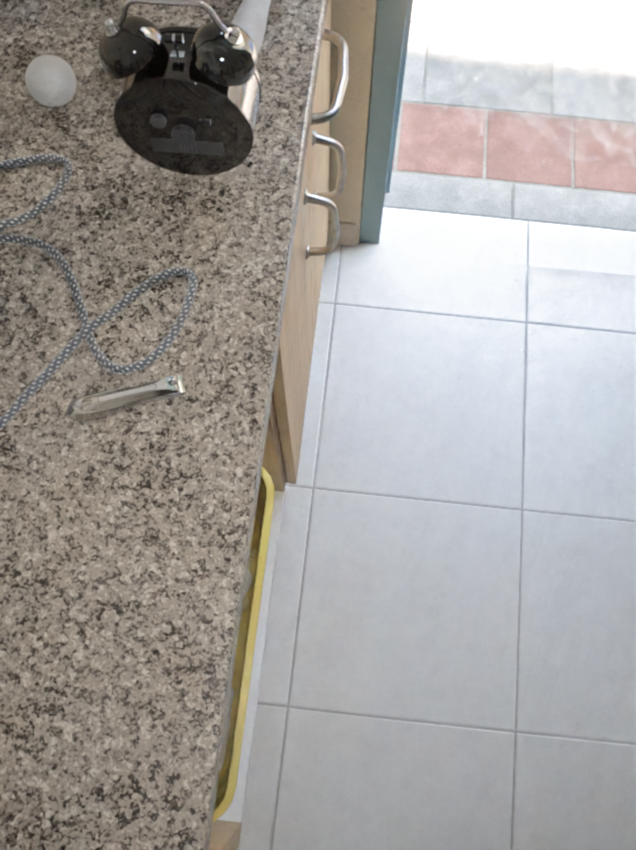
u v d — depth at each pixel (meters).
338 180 1.090
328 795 1.320
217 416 0.591
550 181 1.741
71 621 0.540
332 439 1.536
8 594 0.546
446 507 1.490
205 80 0.551
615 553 1.460
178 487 0.572
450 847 1.293
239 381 0.601
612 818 1.307
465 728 1.357
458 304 1.636
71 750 0.512
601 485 1.504
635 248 1.683
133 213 0.652
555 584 1.441
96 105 0.690
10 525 0.563
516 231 1.696
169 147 0.615
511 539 1.469
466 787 1.324
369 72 1.223
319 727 1.357
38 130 0.681
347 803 1.316
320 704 1.370
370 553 1.460
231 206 0.654
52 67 0.653
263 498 1.206
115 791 0.503
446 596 1.433
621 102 1.816
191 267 0.634
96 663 0.531
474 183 1.738
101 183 0.662
